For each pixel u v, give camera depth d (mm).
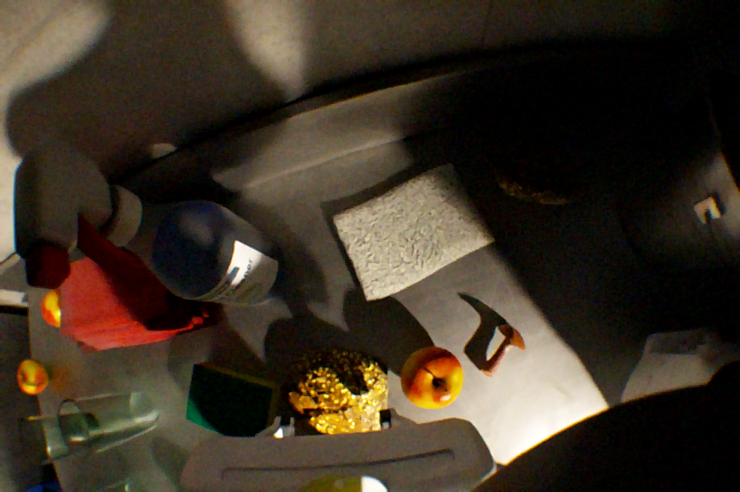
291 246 347
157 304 273
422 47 255
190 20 160
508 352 300
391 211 336
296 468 155
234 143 276
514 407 286
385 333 317
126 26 139
